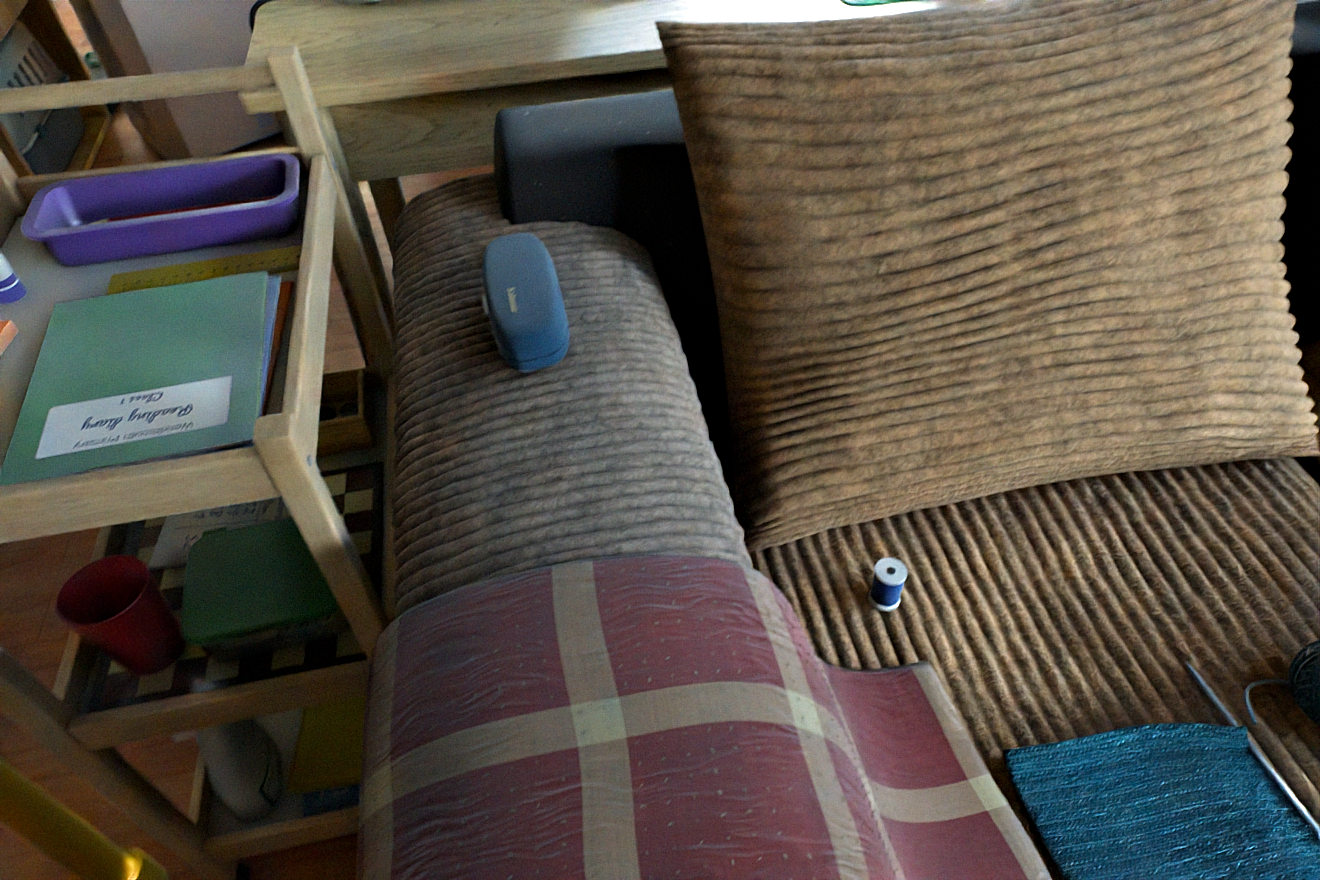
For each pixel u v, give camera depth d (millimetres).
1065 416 811
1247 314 827
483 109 1022
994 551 873
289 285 765
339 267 1114
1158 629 823
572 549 613
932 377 796
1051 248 772
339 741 1064
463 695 532
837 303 785
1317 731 744
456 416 722
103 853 470
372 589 745
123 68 2087
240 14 2142
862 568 859
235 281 757
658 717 515
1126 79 771
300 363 661
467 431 703
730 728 517
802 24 795
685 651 546
